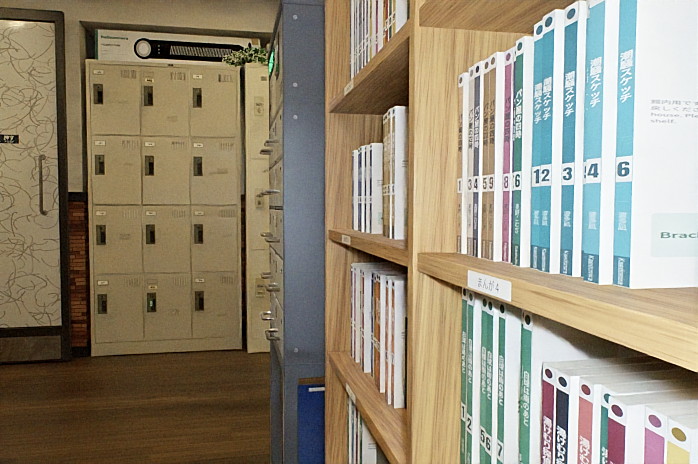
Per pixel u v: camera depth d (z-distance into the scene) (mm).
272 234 1442
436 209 564
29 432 2297
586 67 367
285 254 1155
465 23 541
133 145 3767
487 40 566
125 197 3422
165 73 3434
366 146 946
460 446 576
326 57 1070
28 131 3225
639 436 319
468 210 530
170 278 3498
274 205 1398
